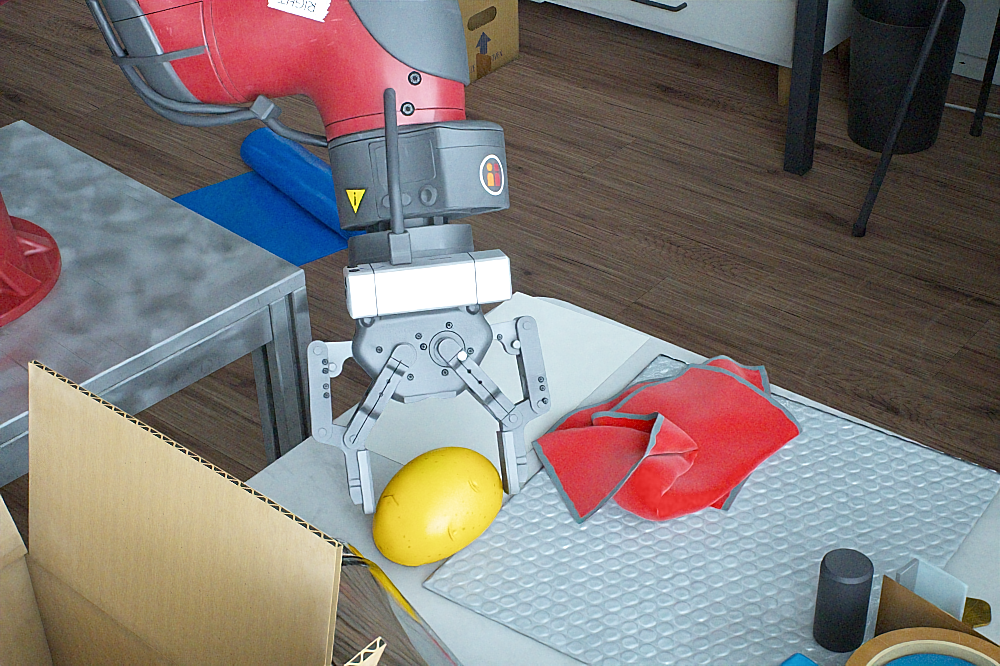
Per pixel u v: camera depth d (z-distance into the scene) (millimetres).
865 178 2793
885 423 2192
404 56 871
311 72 895
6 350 1226
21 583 698
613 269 2557
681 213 2706
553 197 2766
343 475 988
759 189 2770
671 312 2445
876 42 2750
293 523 563
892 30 2718
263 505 572
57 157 1502
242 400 2280
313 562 560
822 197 2739
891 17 2896
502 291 848
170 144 2983
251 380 2322
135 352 1218
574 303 2474
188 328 1245
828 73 3169
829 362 2320
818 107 3040
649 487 922
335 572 555
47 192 1443
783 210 2705
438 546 891
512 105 3085
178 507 608
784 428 996
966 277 2507
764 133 2953
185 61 908
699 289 2499
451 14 893
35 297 1276
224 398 2286
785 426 998
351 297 834
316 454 1007
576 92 3127
